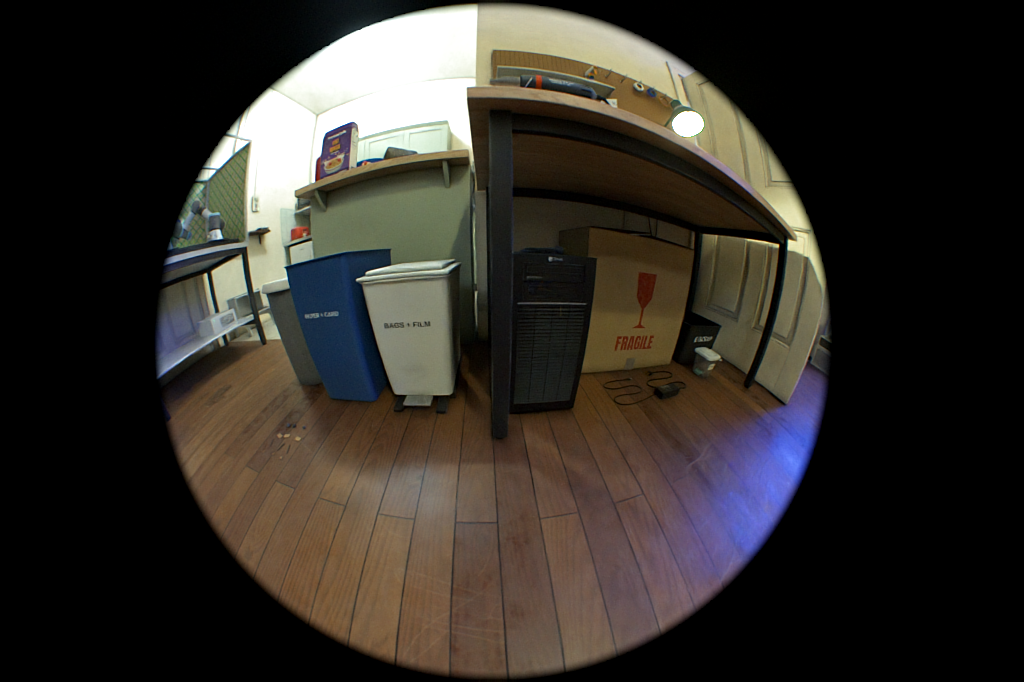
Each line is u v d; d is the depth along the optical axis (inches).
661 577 6.75
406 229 34.95
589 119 10.08
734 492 10.09
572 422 23.98
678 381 29.09
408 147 73.40
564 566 9.83
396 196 32.24
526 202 35.97
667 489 13.72
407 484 16.54
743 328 28.40
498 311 16.45
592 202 32.53
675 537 9.29
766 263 20.17
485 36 17.20
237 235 31.88
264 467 13.68
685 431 19.64
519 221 37.45
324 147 23.74
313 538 9.43
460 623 6.15
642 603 5.48
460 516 14.12
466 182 32.15
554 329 22.12
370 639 3.61
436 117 75.62
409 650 3.63
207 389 21.76
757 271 22.76
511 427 23.78
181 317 23.51
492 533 12.80
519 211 36.67
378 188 31.20
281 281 21.30
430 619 6.17
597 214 36.79
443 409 25.71
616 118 9.04
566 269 18.78
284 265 78.54
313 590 5.40
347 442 20.11
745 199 11.42
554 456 19.70
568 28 14.23
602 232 24.86
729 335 32.59
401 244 35.99
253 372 30.93
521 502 15.32
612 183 23.63
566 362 22.87
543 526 13.13
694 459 15.69
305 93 37.86
